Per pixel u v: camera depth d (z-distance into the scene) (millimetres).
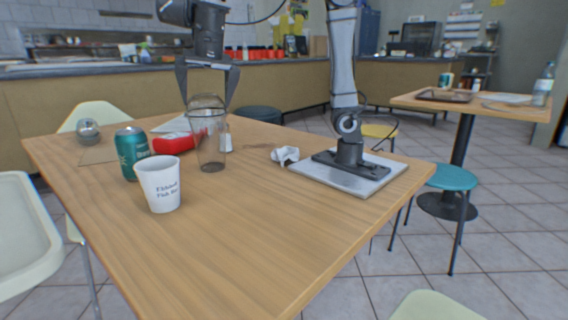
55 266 368
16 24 3425
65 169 695
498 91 5490
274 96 3484
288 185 610
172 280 362
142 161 514
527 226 1690
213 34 566
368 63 4036
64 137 944
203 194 574
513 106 1396
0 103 1722
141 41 4482
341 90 592
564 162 2616
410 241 1564
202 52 581
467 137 1686
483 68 5546
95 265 1401
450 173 1351
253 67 3123
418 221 1743
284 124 3947
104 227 470
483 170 2455
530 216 1789
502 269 1365
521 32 5030
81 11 3851
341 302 1193
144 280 363
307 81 3895
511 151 2895
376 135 1933
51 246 379
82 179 642
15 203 514
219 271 377
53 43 3585
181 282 359
